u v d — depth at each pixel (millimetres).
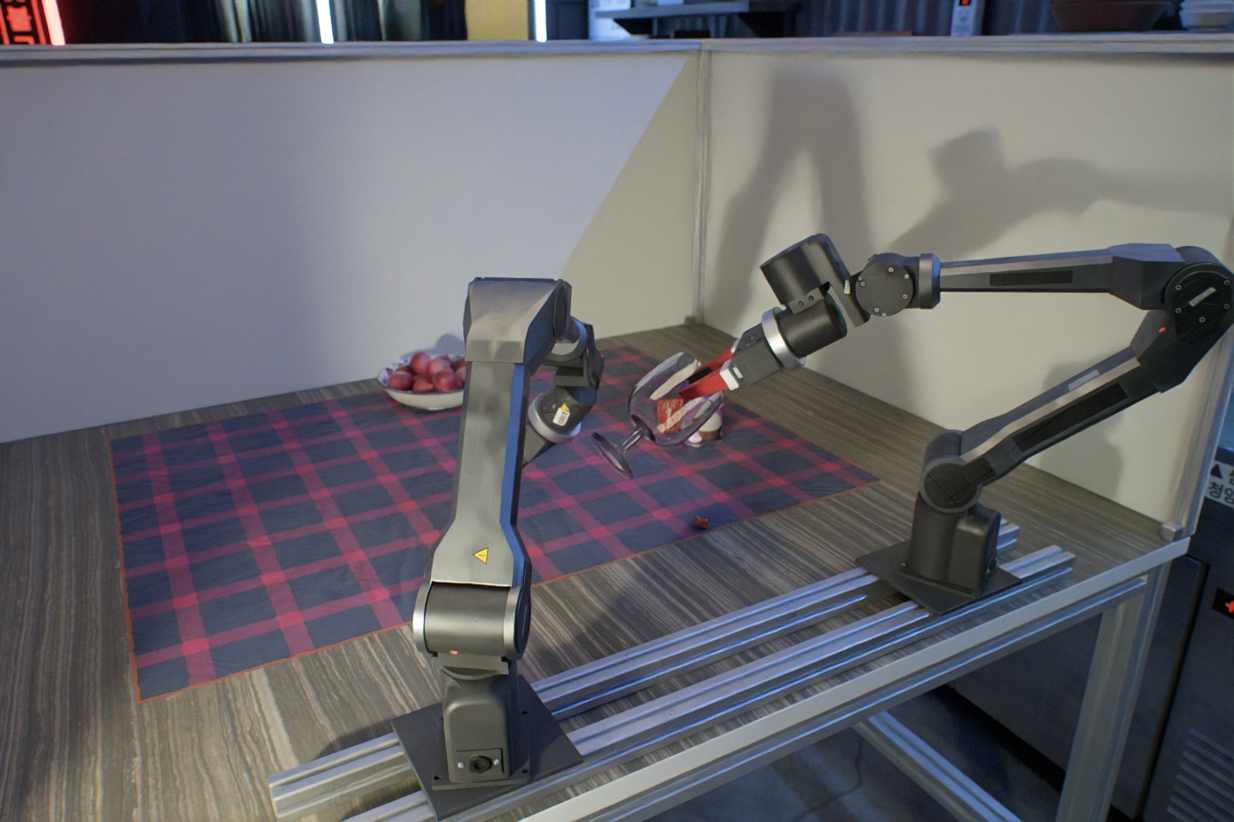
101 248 1448
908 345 1530
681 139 1898
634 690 891
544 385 1692
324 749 825
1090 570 1092
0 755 822
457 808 714
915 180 1449
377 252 1665
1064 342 1273
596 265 1897
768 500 1262
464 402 767
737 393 1648
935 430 1485
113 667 937
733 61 1790
